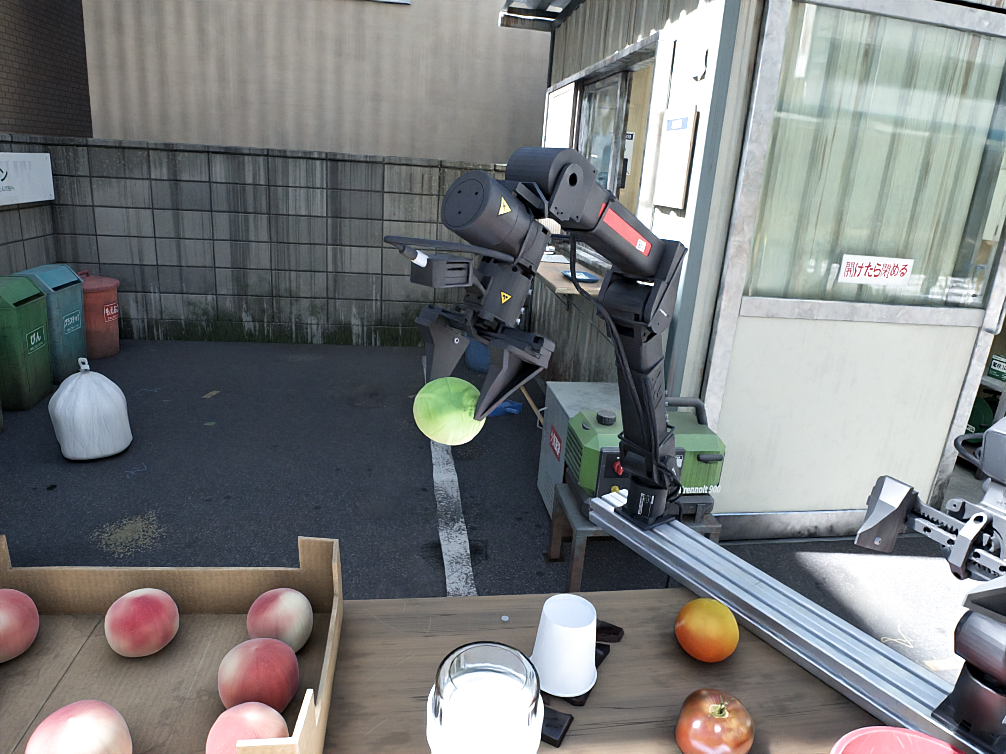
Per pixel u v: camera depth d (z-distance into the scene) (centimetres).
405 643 76.5
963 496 306.3
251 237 452.2
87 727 51.9
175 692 65.3
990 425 328.6
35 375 331.1
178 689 65.7
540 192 60.7
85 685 64.9
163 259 447.5
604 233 70.4
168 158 427.6
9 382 318.4
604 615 84.1
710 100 201.7
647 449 90.4
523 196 60.4
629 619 83.6
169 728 60.9
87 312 399.4
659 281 78.8
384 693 68.8
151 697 64.3
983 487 53.5
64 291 357.2
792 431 242.1
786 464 246.5
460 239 475.2
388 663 73.1
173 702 64.0
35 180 391.1
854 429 246.4
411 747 62.4
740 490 247.0
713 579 86.8
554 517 228.4
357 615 80.6
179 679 67.0
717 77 199.6
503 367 59.0
